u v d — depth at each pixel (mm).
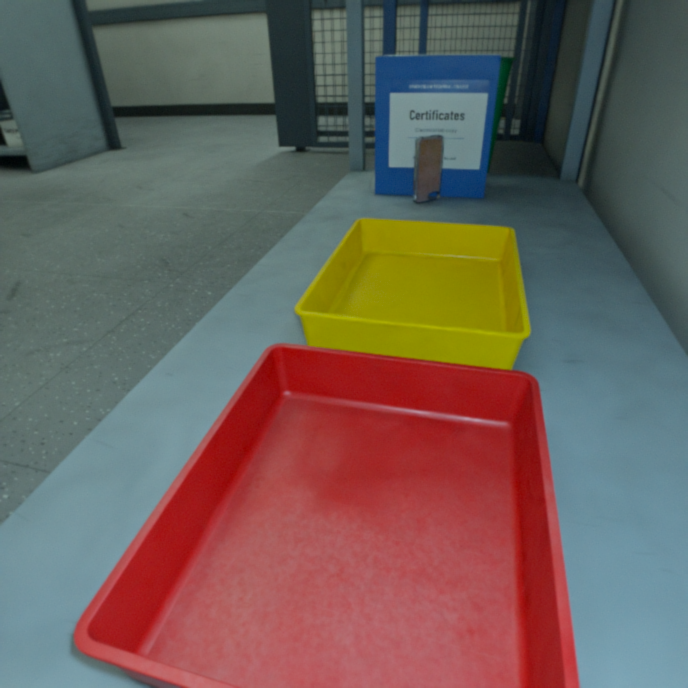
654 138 788
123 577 268
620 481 385
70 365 900
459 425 445
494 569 322
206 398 493
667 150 730
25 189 2128
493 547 336
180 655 279
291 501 376
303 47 2298
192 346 579
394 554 334
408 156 1065
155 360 907
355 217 983
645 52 863
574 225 914
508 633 285
